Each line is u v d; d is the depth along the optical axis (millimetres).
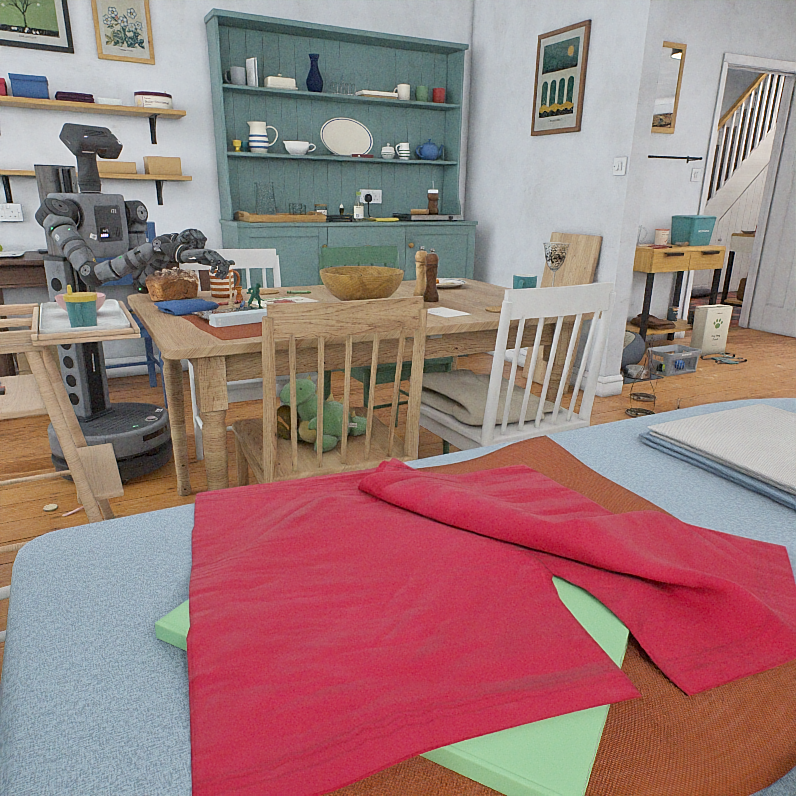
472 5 4335
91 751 286
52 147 3482
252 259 2649
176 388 2311
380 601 369
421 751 275
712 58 4636
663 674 336
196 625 347
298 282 3852
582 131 3607
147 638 357
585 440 651
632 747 291
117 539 455
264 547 423
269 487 530
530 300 1681
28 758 283
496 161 4324
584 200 3656
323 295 2341
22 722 302
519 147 4098
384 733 282
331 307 1430
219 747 285
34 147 3447
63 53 3395
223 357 1655
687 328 4768
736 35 4678
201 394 1655
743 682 332
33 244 3563
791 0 4825
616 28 3319
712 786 274
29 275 3178
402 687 306
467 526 452
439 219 4180
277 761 278
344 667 317
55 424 1677
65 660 340
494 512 438
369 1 4023
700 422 644
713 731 301
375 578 391
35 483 2537
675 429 623
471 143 4551
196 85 3712
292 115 3962
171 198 3812
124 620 371
